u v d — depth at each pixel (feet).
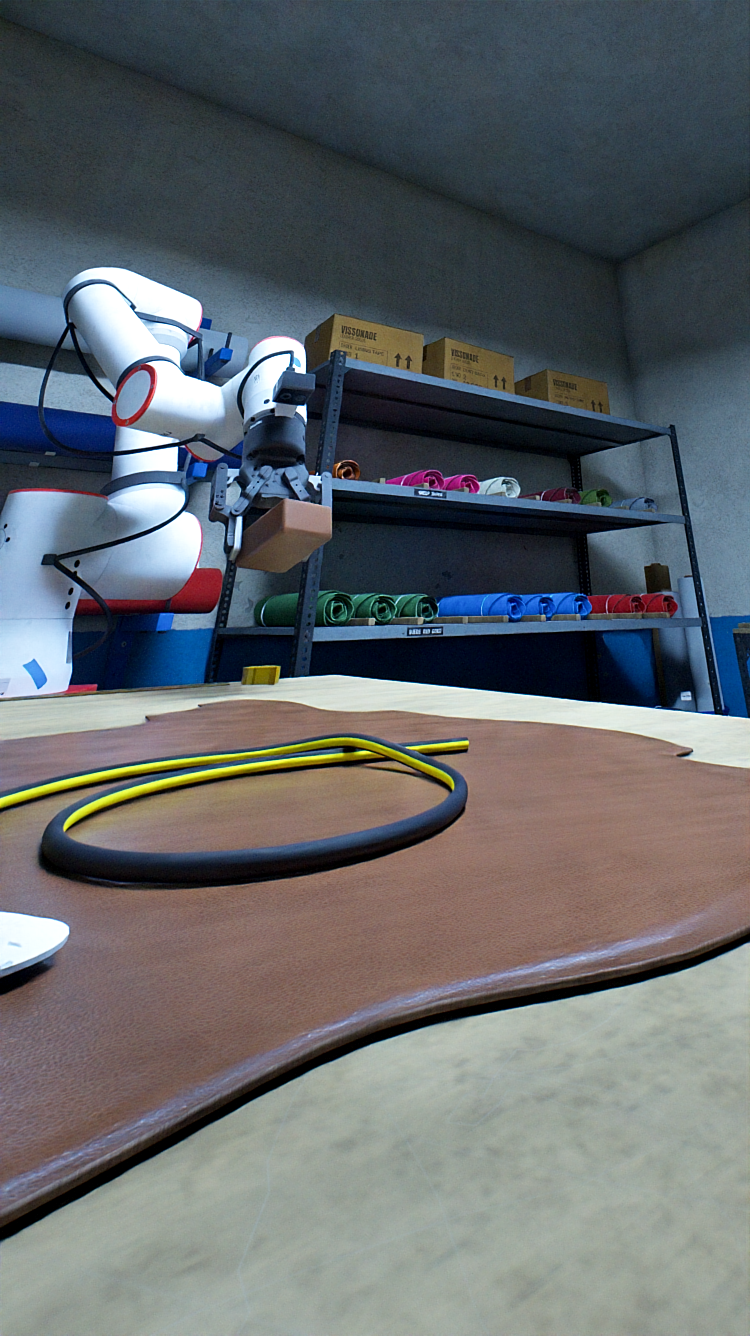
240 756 0.969
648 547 11.742
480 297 11.916
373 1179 0.260
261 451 2.515
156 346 2.989
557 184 12.294
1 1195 0.246
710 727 1.262
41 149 8.241
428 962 0.405
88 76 9.076
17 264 7.502
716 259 12.901
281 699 1.842
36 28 8.869
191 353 7.582
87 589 2.593
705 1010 0.366
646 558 11.591
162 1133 0.278
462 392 8.193
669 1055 0.329
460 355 8.795
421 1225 0.240
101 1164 0.261
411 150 11.324
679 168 11.918
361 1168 0.265
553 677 9.407
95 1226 0.242
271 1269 0.225
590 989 0.389
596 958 0.406
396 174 11.929
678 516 9.213
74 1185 0.254
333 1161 0.269
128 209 8.592
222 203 9.493
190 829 0.674
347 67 9.594
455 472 9.919
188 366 7.629
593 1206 0.246
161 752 1.078
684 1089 0.306
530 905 0.482
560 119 10.682
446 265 11.742
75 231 8.057
